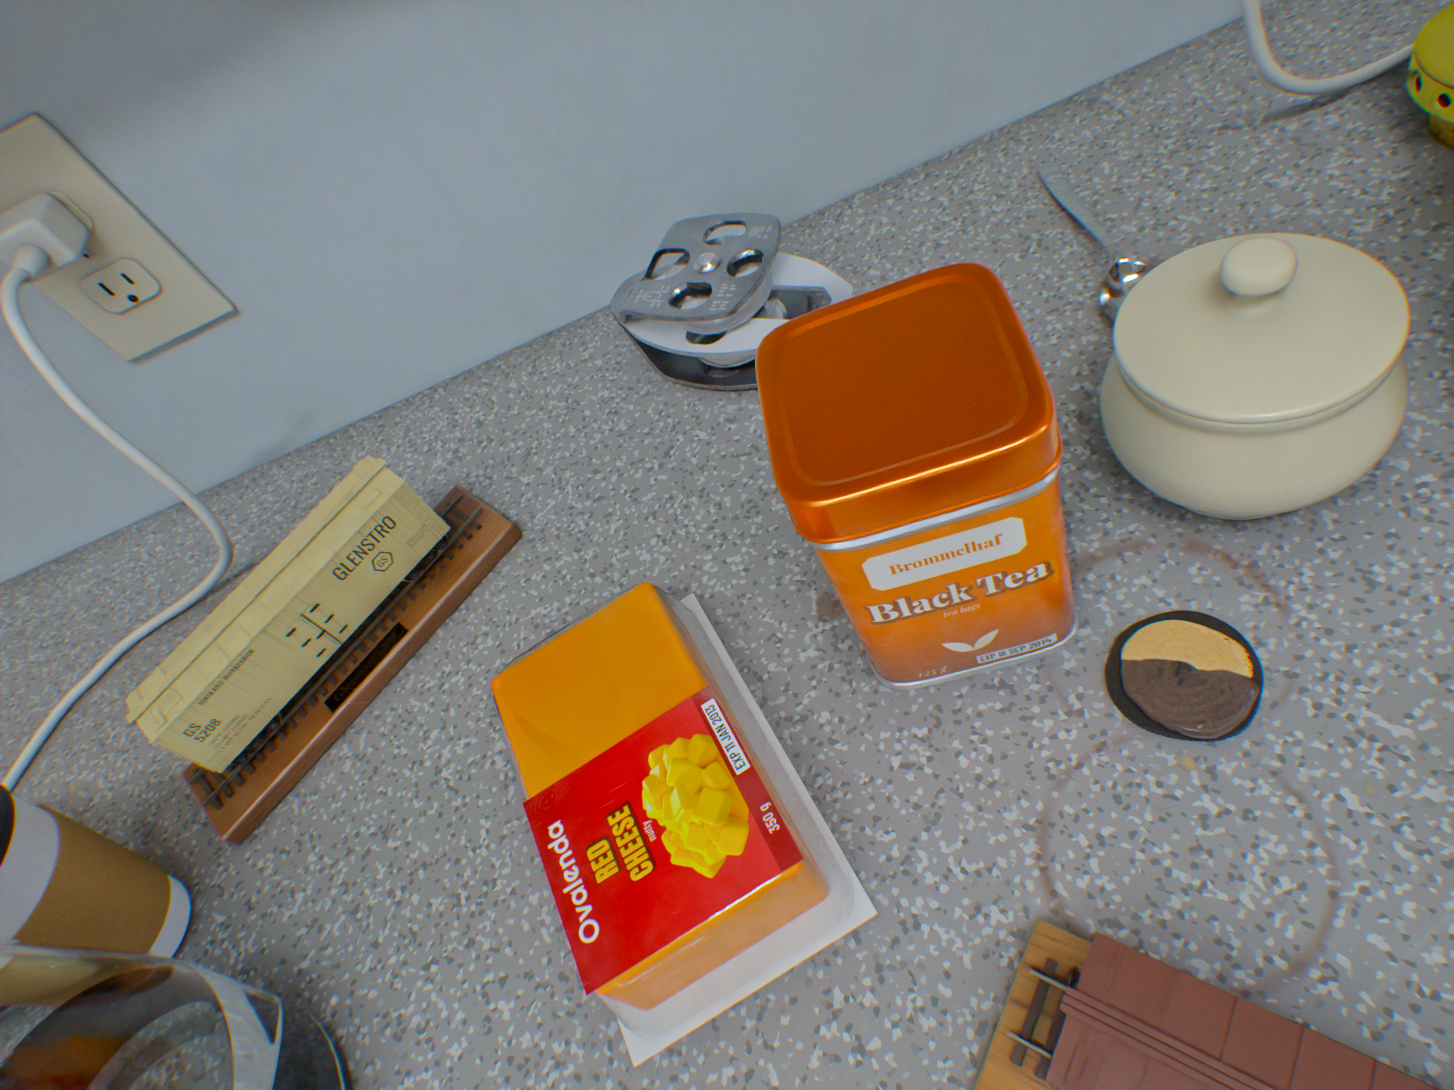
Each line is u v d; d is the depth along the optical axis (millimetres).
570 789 316
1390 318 268
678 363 471
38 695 524
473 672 415
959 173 481
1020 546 271
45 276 428
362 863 381
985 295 267
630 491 441
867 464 250
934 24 446
